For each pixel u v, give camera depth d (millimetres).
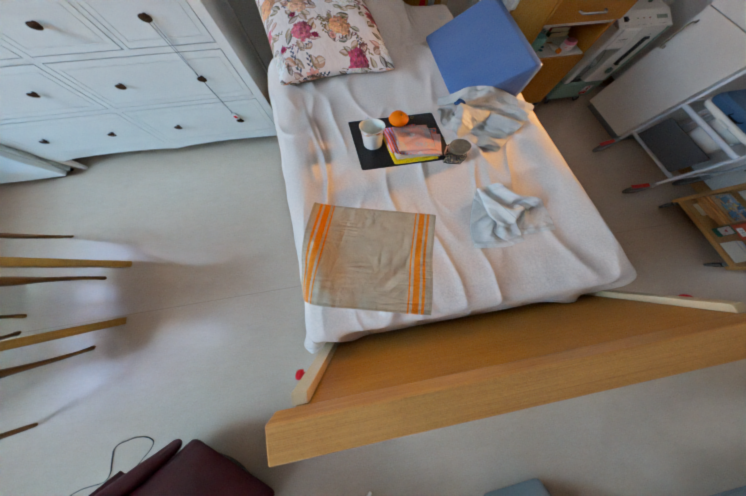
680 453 981
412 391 330
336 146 689
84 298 1146
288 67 688
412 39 879
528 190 650
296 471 933
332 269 543
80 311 1125
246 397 1017
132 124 1115
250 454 949
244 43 1040
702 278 1250
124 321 1103
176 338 1093
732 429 1015
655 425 1014
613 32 1160
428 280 535
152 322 1115
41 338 830
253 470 932
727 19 992
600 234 584
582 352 360
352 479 928
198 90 992
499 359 390
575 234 600
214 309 1141
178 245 1251
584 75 1468
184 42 798
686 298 485
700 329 370
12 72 803
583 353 356
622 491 934
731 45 999
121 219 1296
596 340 400
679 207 1402
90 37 740
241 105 1110
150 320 1118
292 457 295
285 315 1139
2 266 799
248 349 1083
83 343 1077
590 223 597
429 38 825
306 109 725
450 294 523
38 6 648
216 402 1008
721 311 439
